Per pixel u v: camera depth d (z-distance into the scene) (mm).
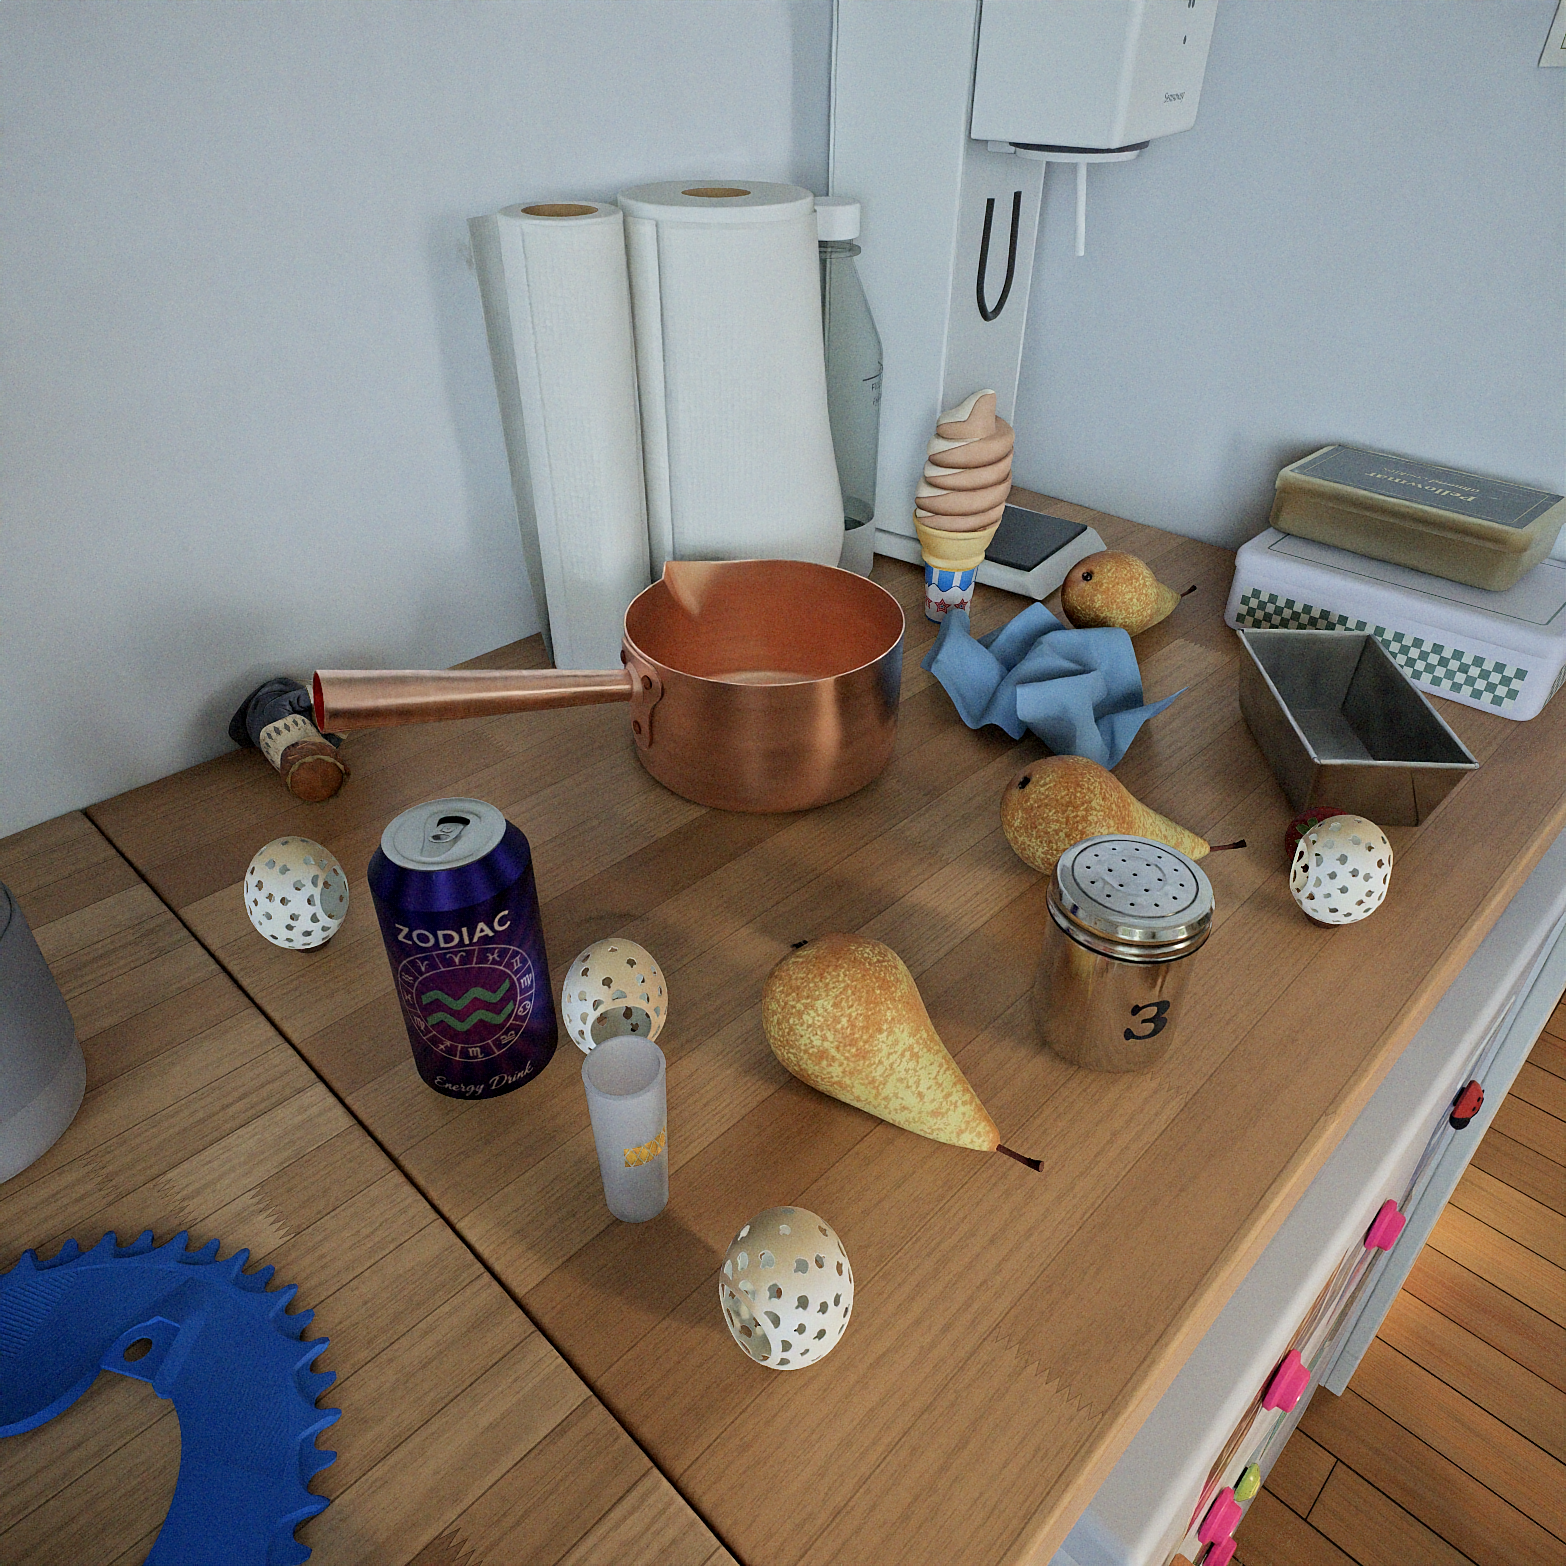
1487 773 679
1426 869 604
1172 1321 398
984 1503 350
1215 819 639
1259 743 698
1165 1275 412
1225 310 890
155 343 576
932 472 765
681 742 617
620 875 595
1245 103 825
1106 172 912
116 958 541
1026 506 1030
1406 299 803
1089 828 549
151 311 569
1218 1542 611
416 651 757
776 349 688
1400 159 774
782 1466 358
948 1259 416
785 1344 383
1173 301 915
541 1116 467
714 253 649
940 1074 446
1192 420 944
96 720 629
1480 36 721
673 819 635
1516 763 688
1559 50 696
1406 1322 1361
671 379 692
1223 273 880
